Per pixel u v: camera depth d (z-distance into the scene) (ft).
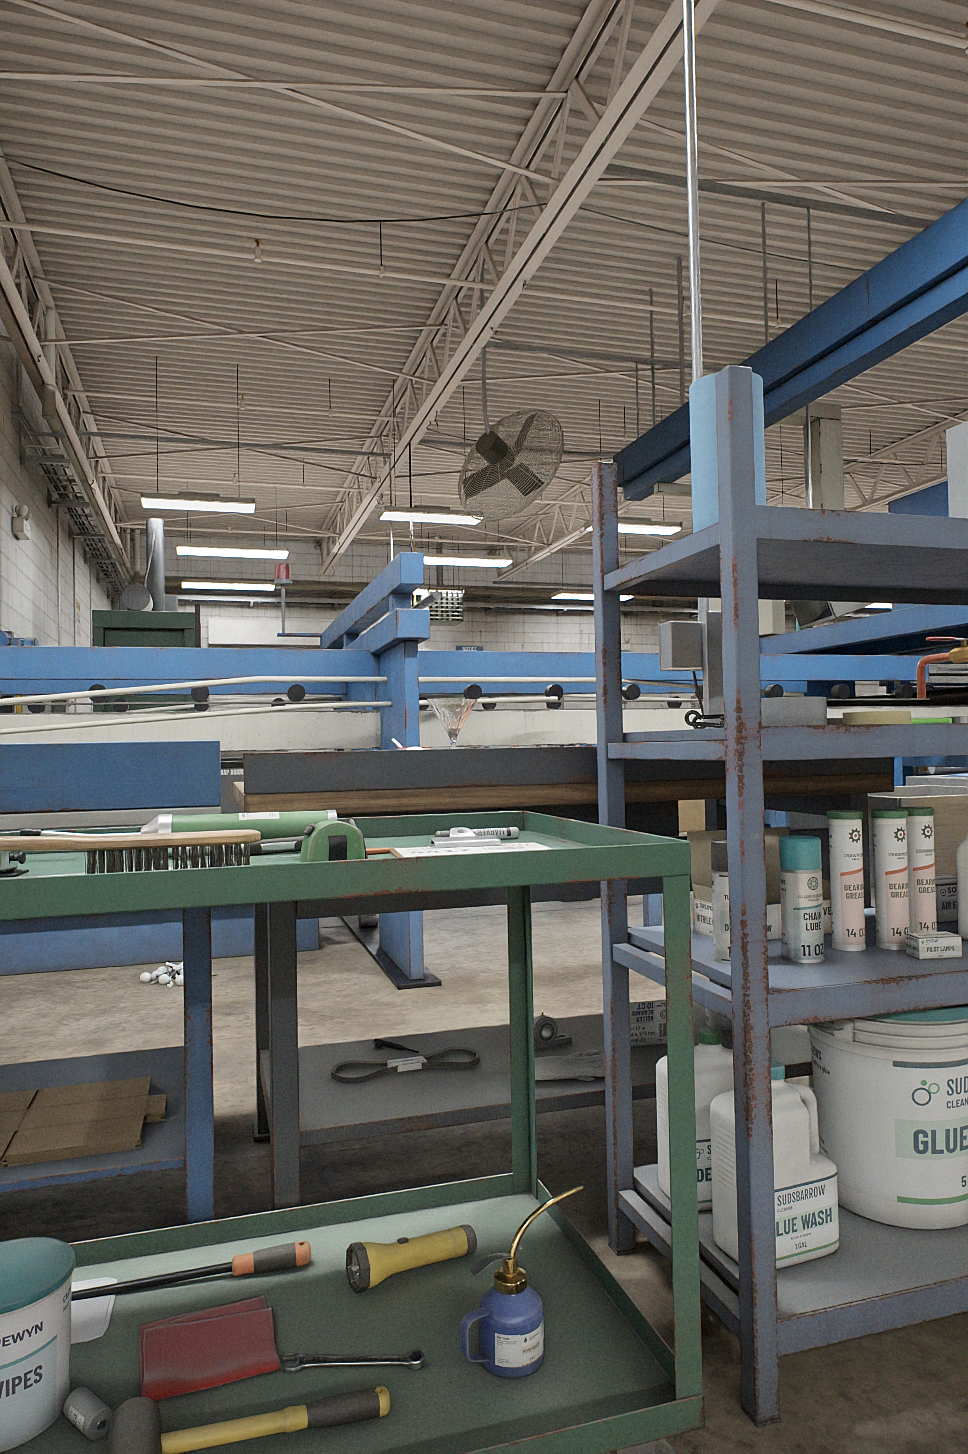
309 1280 4.581
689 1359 3.555
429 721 14.287
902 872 5.145
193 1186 5.475
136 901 3.025
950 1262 4.719
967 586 6.499
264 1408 3.696
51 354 26.559
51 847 3.183
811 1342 4.318
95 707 27.601
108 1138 5.660
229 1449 3.482
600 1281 4.499
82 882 2.980
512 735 14.667
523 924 5.486
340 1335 4.146
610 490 5.807
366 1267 4.429
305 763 5.669
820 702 4.866
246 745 13.491
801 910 4.877
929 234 14.842
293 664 13.751
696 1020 8.018
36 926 13.339
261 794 5.591
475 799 5.973
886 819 5.162
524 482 24.600
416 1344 4.073
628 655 15.322
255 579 56.195
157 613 28.181
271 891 3.149
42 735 12.716
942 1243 4.897
